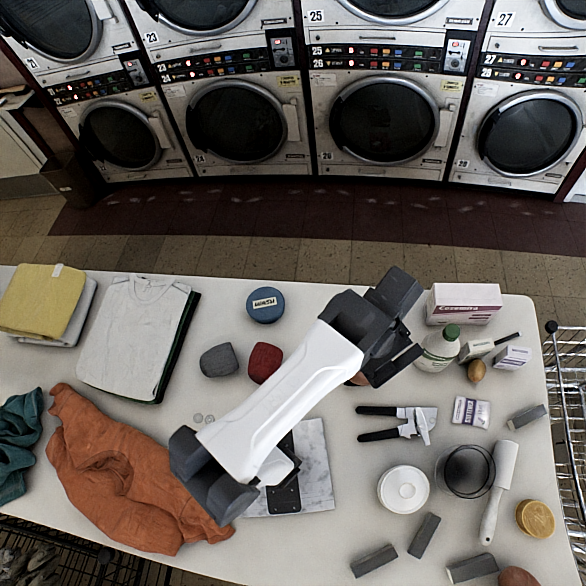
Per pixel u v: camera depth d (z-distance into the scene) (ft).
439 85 5.040
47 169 7.259
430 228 6.625
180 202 7.777
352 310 1.241
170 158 7.362
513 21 3.897
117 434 2.351
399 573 1.815
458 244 6.367
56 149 7.257
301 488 2.164
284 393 1.083
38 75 5.480
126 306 2.942
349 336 1.227
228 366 2.560
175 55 5.087
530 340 2.512
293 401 1.071
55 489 2.280
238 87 5.505
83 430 2.398
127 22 4.584
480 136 5.569
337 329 1.253
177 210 7.653
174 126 6.585
